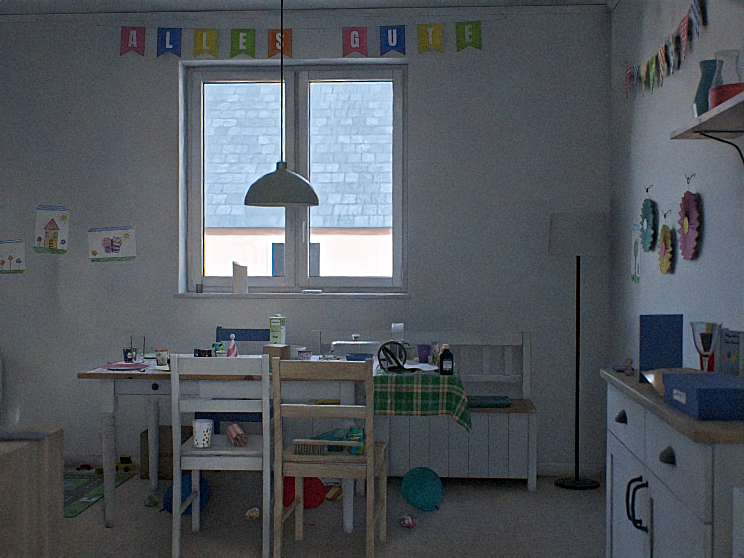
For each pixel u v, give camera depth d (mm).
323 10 5611
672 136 3197
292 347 4957
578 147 5554
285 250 5840
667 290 4159
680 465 2278
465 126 5597
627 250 5041
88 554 4057
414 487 4757
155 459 5151
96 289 5772
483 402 5405
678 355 2898
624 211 5126
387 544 4212
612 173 5483
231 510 4785
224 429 5733
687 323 3823
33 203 5789
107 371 4433
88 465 5700
